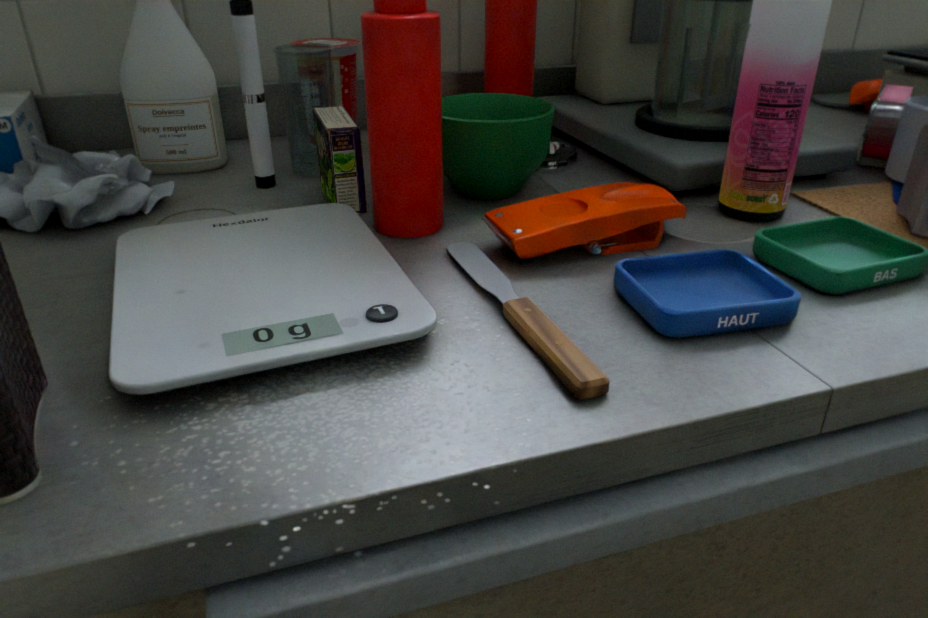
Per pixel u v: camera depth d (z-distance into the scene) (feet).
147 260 1.494
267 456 1.024
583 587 1.311
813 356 1.269
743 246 1.717
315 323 1.251
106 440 1.056
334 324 1.248
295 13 2.489
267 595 0.950
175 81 2.098
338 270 1.452
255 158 2.053
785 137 1.746
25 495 0.952
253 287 1.381
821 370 1.229
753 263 1.482
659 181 2.035
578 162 2.348
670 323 1.298
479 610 1.243
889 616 1.782
